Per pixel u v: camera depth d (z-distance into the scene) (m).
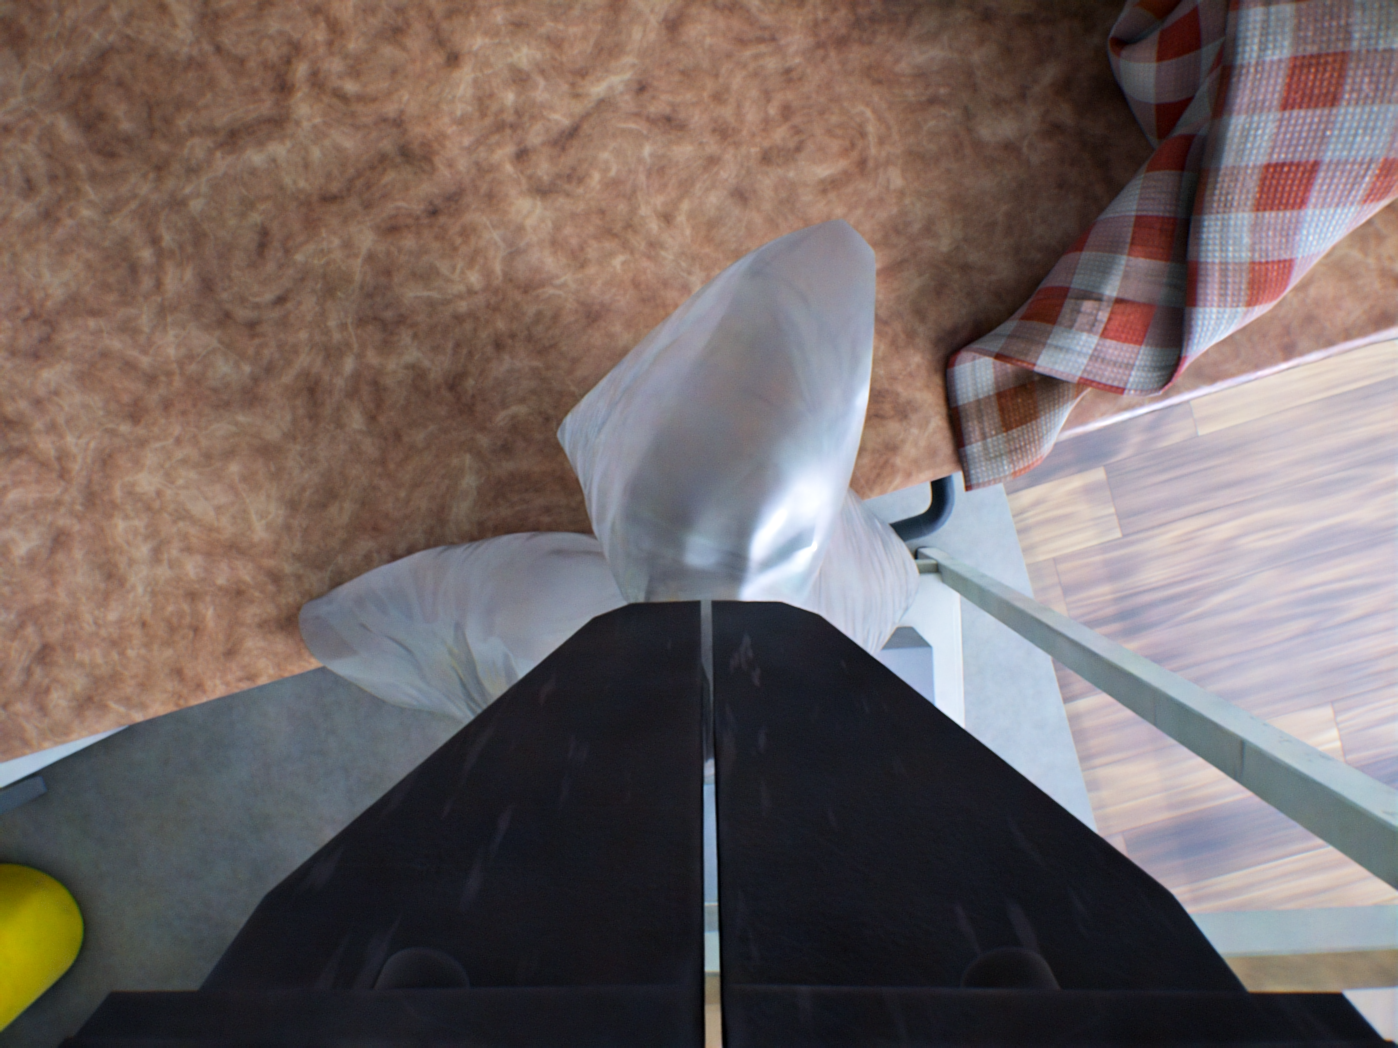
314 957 0.054
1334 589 1.099
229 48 0.239
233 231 0.244
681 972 0.052
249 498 0.251
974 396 0.231
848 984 0.051
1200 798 1.136
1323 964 0.234
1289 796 0.365
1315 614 1.103
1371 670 1.105
